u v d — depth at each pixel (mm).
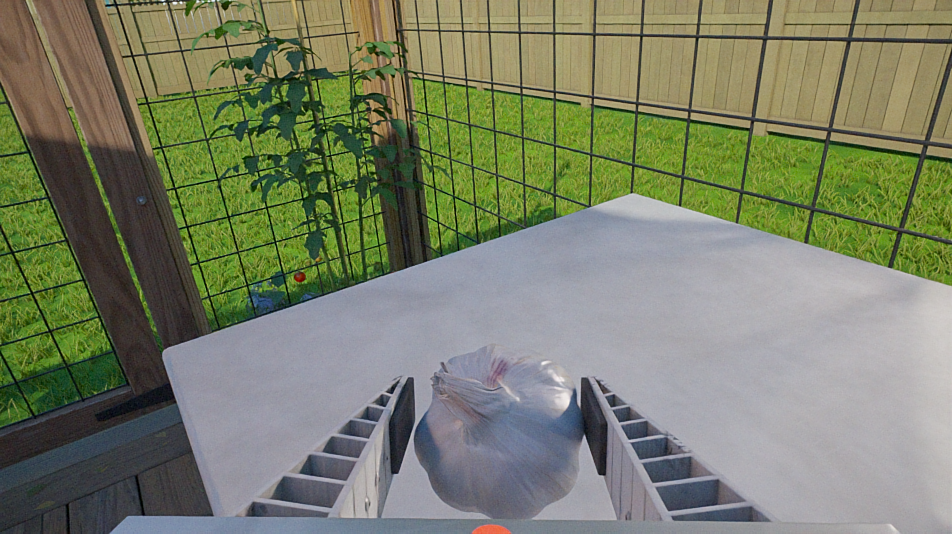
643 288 548
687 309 509
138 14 10206
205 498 1327
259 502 102
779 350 445
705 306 511
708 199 3951
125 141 1283
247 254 3702
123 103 1270
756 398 397
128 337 1429
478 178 4751
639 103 920
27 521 1304
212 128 7524
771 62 5145
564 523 65
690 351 452
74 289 3380
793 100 5131
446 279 594
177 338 1497
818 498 320
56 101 1191
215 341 516
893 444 352
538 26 7541
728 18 5379
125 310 1403
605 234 671
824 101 4921
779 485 330
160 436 1532
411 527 64
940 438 354
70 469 1444
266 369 470
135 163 1308
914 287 516
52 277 3520
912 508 310
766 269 566
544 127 6262
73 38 1172
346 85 10304
